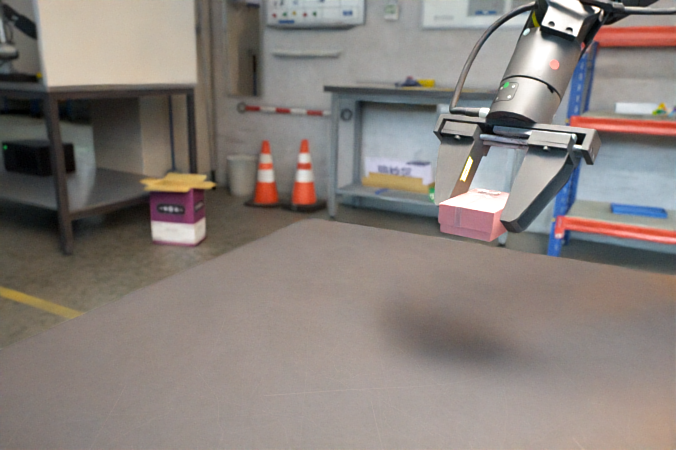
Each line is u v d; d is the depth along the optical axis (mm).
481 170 3587
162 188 2985
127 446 420
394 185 3674
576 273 797
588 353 573
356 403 479
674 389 513
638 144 3140
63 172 2810
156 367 528
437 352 567
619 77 3109
